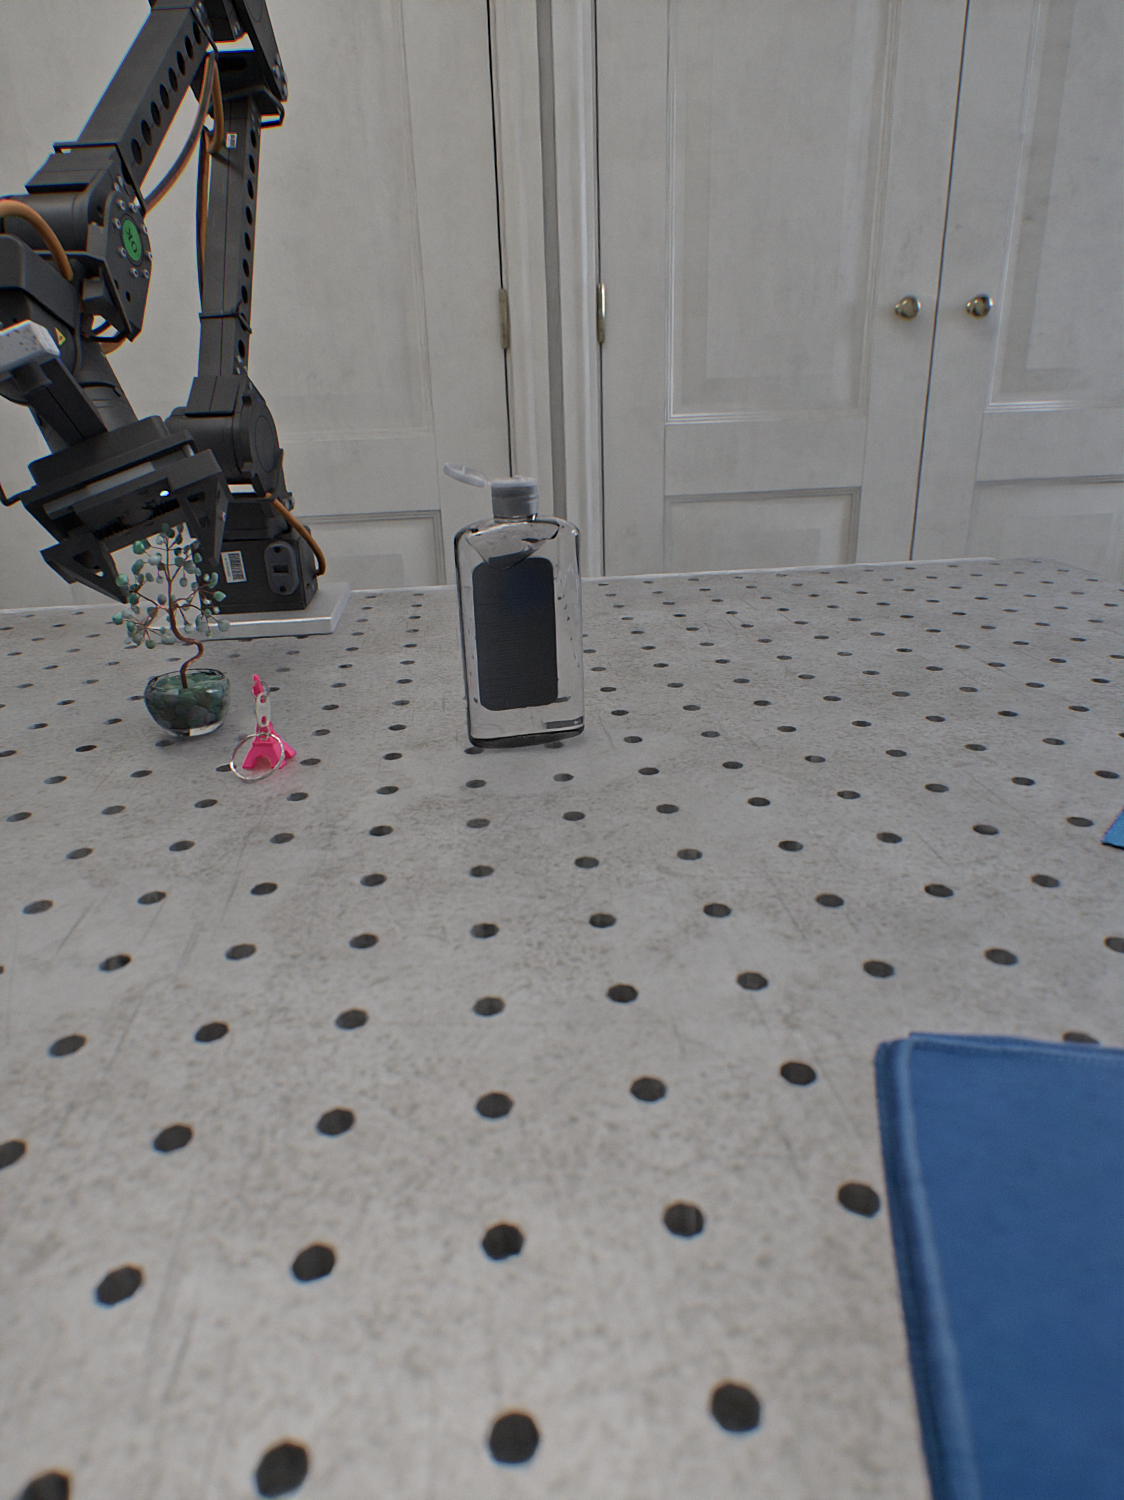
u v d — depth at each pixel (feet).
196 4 2.487
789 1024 1.091
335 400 4.373
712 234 4.333
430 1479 0.650
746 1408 0.715
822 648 2.525
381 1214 0.859
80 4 3.703
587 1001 1.142
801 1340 0.736
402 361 4.361
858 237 4.443
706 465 4.714
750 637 2.649
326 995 1.168
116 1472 0.659
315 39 3.853
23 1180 0.907
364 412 4.419
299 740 1.998
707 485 4.752
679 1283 0.785
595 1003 1.138
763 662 2.422
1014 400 4.836
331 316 4.237
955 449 4.863
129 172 2.061
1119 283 4.673
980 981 1.155
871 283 4.519
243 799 1.724
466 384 4.418
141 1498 0.643
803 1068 1.034
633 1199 0.867
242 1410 0.698
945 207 4.427
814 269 4.451
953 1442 0.628
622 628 2.782
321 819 1.636
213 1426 0.687
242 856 1.517
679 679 2.311
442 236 4.179
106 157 1.982
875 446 4.799
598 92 4.060
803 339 4.561
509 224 4.164
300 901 1.381
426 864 1.474
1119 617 2.735
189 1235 0.844
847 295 4.525
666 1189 0.876
